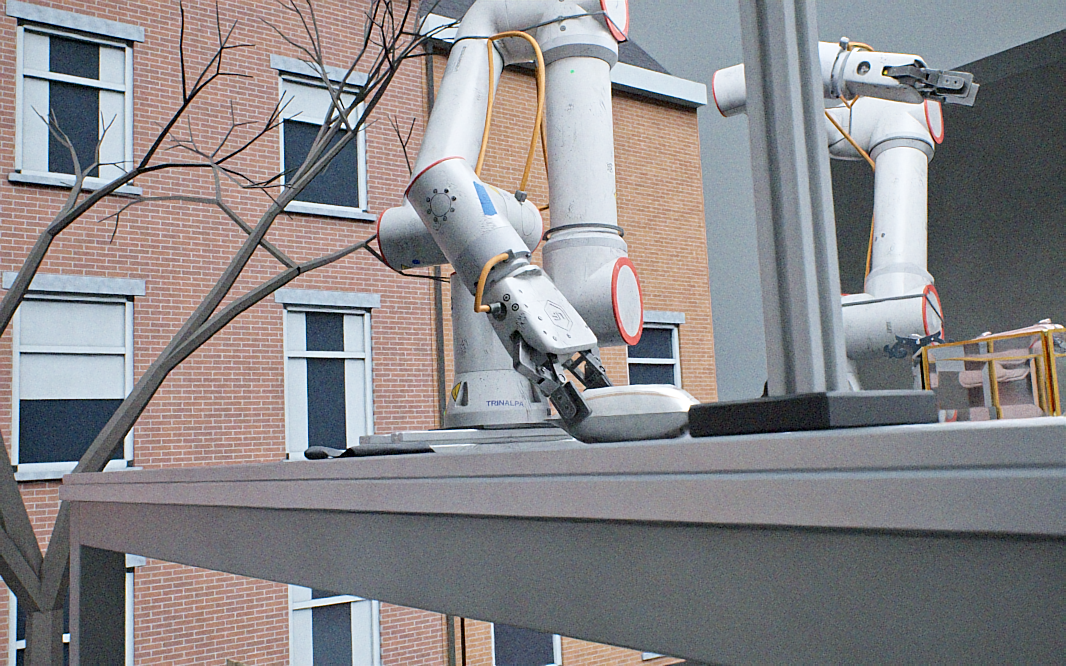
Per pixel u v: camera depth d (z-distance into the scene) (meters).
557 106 1.360
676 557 0.352
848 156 1.955
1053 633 0.246
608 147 1.358
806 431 0.310
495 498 0.426
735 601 0.329
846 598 0.295
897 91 1.409
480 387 1.335
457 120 1.315
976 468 0.259
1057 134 4.229
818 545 0.304
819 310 0.346
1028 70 4.337
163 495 0.804
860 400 0.313
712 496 0.325
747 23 0.360
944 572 0.270
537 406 1.345
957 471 0.259
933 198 4.674
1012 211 4.373
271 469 0.635
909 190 1.803
